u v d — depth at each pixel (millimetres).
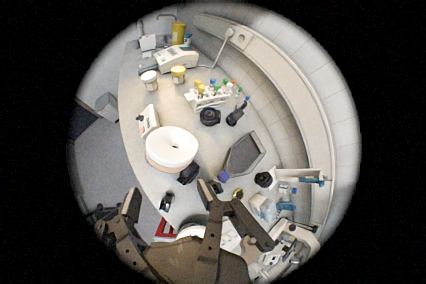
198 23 182
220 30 174
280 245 253
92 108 381
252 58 202
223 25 145
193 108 263
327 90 82
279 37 90
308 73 108
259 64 200
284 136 321
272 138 389
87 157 431
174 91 263
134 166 177
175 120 246
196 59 272
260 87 300
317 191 180
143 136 186
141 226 613
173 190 204
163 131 170
